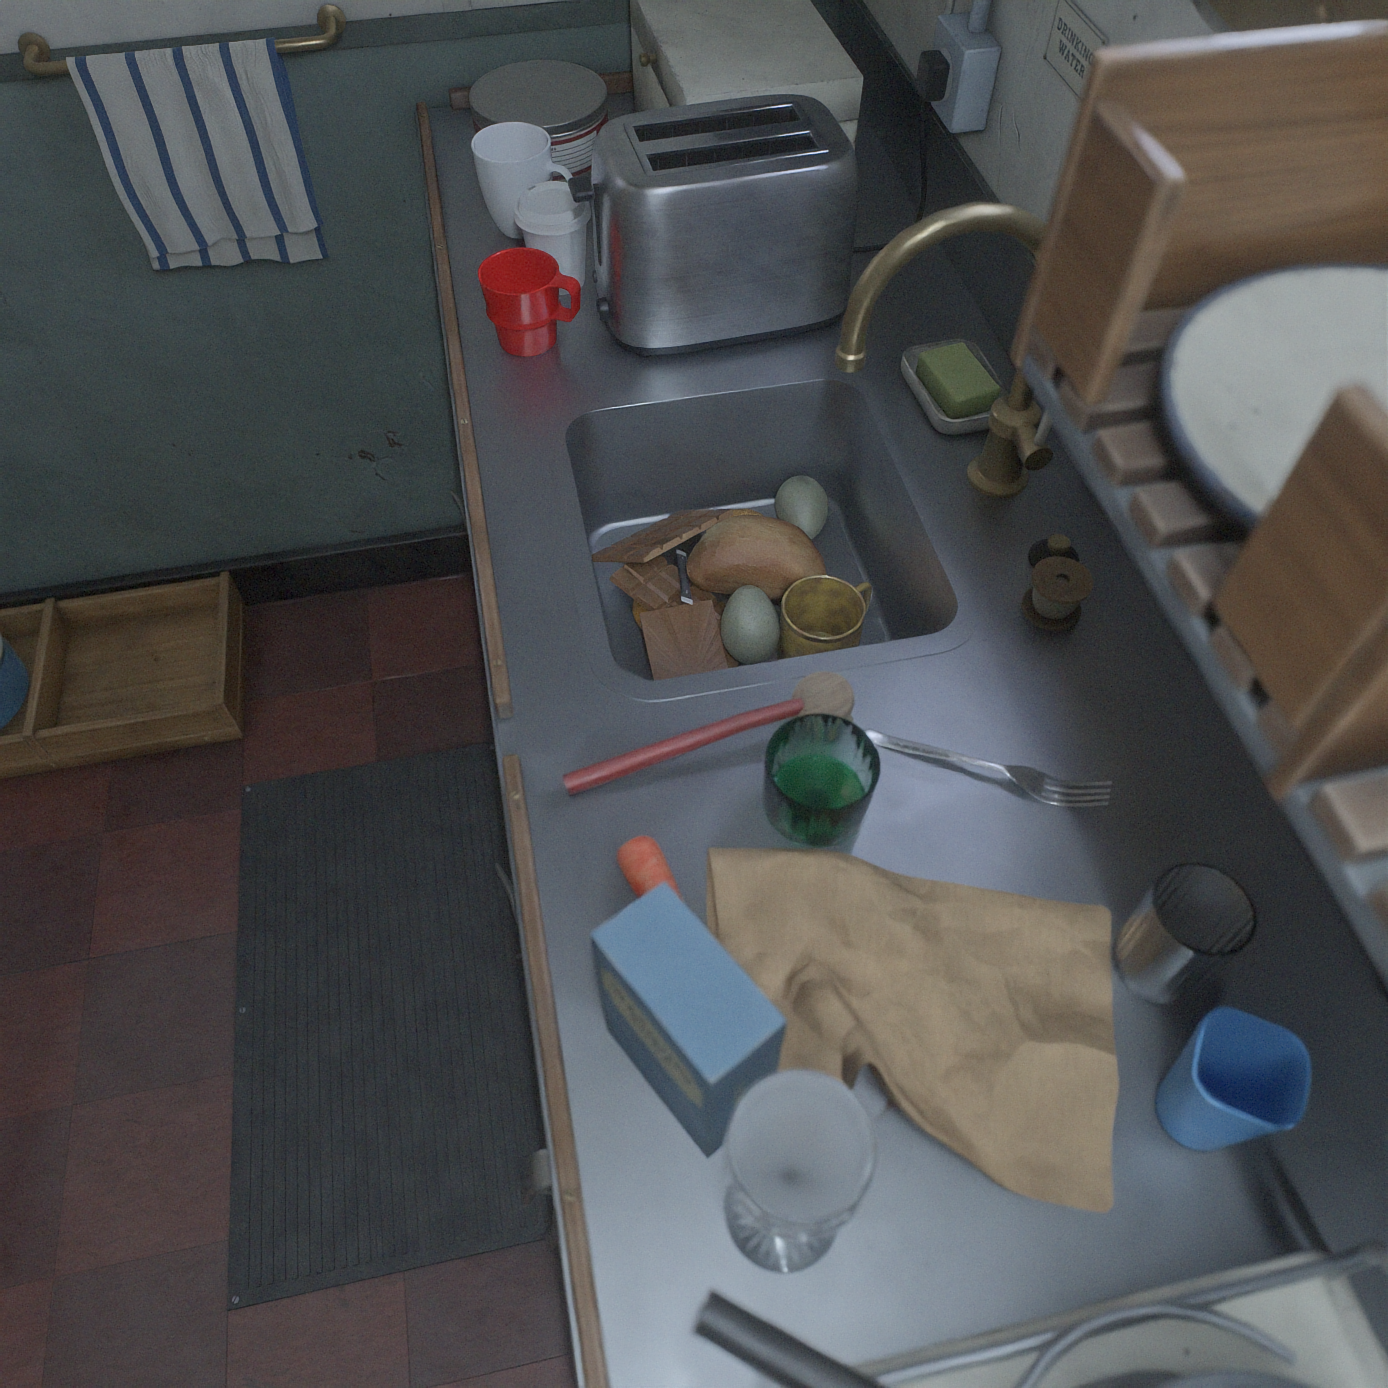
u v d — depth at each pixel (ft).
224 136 4.702
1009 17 3.581
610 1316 2.196
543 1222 4.996
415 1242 4.940
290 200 4.979
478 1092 5.332
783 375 3.891
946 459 3.648
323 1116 5.265
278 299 5.597
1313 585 1.302
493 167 4.099
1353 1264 1.882
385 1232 4.970
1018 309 3.826
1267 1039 2.245
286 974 5.677
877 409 3.785
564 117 4.461
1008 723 3.032
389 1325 4.768
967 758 2.925
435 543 7.038
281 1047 5.451
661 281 3.696
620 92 5.065
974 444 3.690
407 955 5.732
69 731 6.173
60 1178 5.112
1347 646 1.263
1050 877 2.760
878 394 3.831
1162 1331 1.953
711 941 2.101
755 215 3.590
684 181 3.483
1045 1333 1.822
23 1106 5.301
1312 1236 2.282
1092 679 3.120
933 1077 2.462
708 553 3.710
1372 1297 2.216
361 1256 4.913
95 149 4.859
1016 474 3.519
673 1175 2.351
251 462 6.351
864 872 2.688
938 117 4.206
